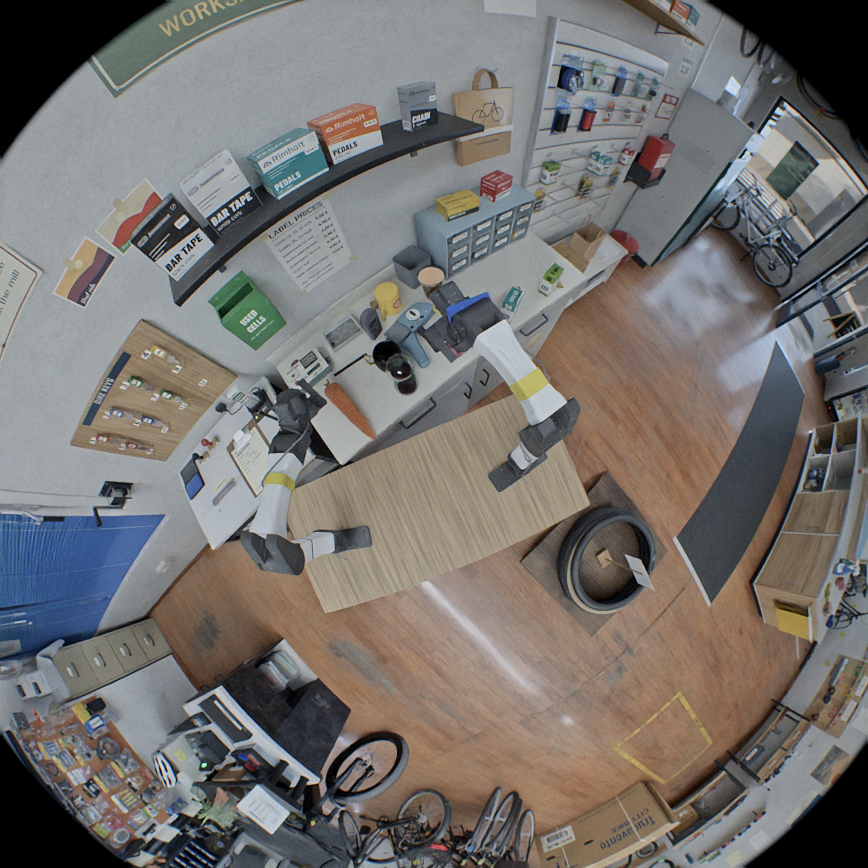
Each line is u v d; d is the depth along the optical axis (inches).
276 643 61.32
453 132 15.99
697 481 66.31
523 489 35.31
